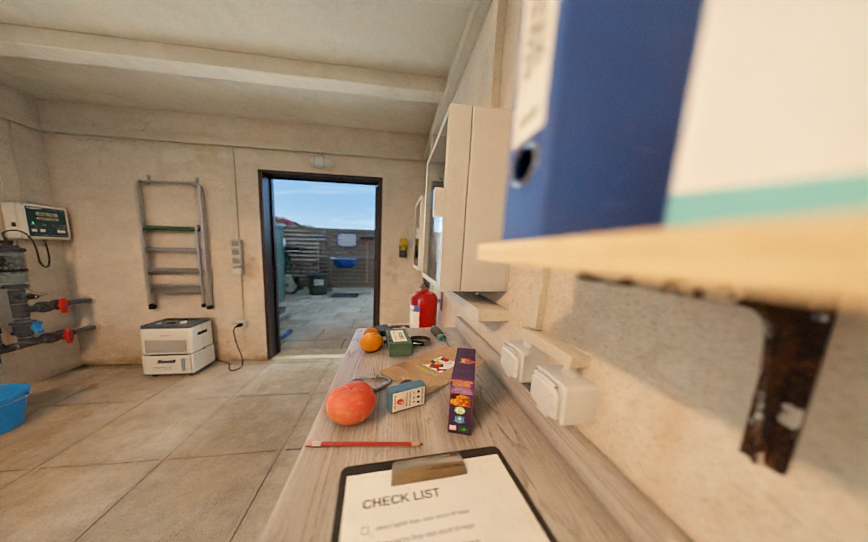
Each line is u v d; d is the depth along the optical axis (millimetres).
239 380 1851
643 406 274
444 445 388
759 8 76
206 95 1623
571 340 386
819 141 65
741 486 197
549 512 291
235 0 990
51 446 1210
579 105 133
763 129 75
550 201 138
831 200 63
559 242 114
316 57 1274
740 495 197
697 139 90
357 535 259
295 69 1296
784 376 173
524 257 144
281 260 4505
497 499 301
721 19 84
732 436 203
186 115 1847
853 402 151
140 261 1957
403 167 2104
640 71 136
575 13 124
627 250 81
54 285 1836
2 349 1499
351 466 343
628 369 293
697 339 228
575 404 330
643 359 276
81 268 1912
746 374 196
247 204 1993
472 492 309
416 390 475
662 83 140
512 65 608
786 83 71
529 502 300
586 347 356
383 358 693
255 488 1029
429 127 1961
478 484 320
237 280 2072
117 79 1489
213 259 2023
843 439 154
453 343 822
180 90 1578
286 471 1110
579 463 337
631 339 290
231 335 2135
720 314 212
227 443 1258
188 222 1958
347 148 1989
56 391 1653
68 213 1846
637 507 258
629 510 266
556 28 128
